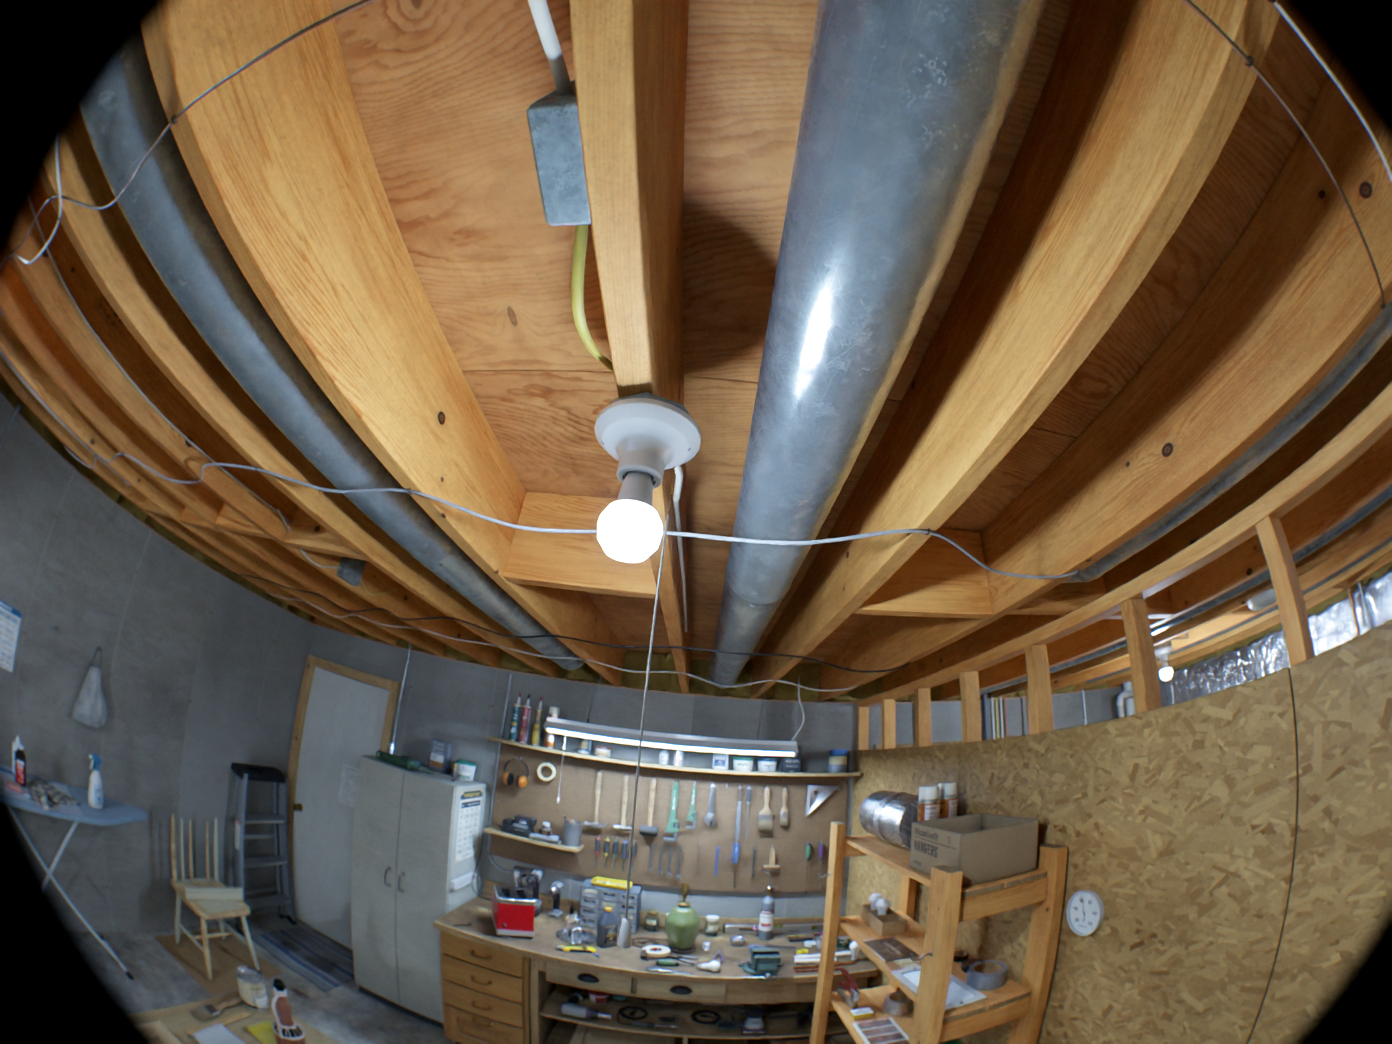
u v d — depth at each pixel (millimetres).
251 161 187
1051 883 731
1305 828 203
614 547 413
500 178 424
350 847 1918
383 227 429
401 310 523
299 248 303
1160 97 134
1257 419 335
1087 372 613
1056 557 812
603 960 1455
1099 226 254
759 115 365
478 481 856
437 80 289
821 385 441
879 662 1776
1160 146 158
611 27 156
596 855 2108
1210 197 273
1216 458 418
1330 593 952
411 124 331
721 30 278
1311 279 191
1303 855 181
